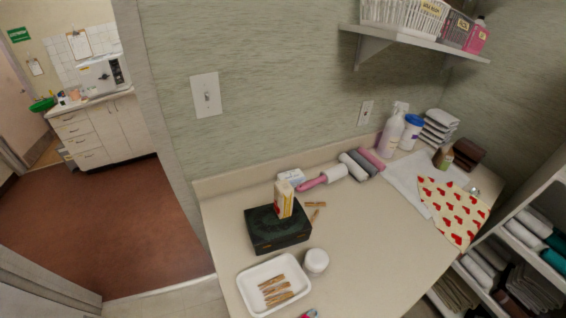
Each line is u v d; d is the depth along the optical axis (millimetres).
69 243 1223
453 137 989
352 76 617
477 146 777
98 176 1903
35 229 1253
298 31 454
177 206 1674
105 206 1586
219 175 615
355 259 488
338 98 651
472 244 689
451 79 905
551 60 458
